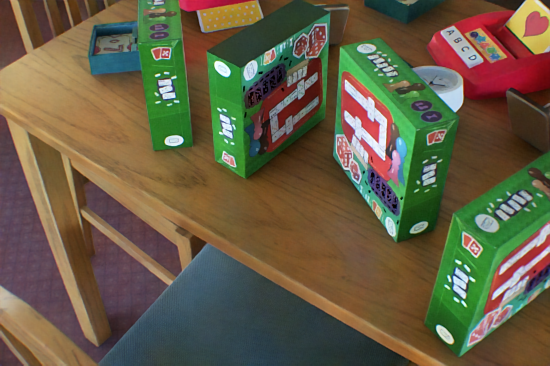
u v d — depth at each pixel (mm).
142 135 984
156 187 904
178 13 891
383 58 807
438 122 717
